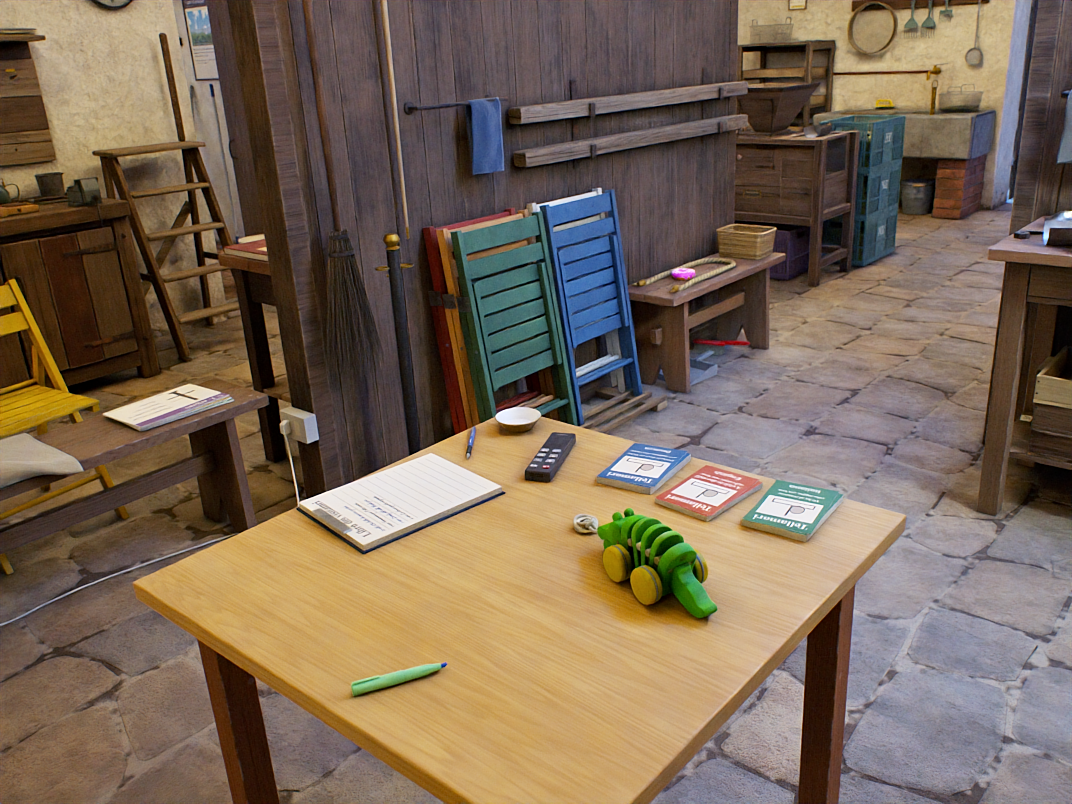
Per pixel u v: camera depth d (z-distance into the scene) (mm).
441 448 1700
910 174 8051
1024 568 2609
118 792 1966
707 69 4228
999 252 2602
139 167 5025
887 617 2426
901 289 5478
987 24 7320
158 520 3142
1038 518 2865
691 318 4177
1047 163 2985
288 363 2913
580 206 3557
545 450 1618
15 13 4431
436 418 3326
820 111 8393
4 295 3032
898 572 2621
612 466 1561
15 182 4572
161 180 5131
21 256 4019
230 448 2870
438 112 3057
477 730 988
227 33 6746
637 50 3806
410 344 3161
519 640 1135
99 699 2266
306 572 1311
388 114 2902
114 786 1987
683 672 1063
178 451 3701
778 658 1101
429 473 1570
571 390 3455
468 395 3200
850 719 2072
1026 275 2617
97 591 2731
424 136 3031
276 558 1352
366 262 2949
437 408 3320
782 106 5539
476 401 3190
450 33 3031
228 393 2936
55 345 4200
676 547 1169
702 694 1025
